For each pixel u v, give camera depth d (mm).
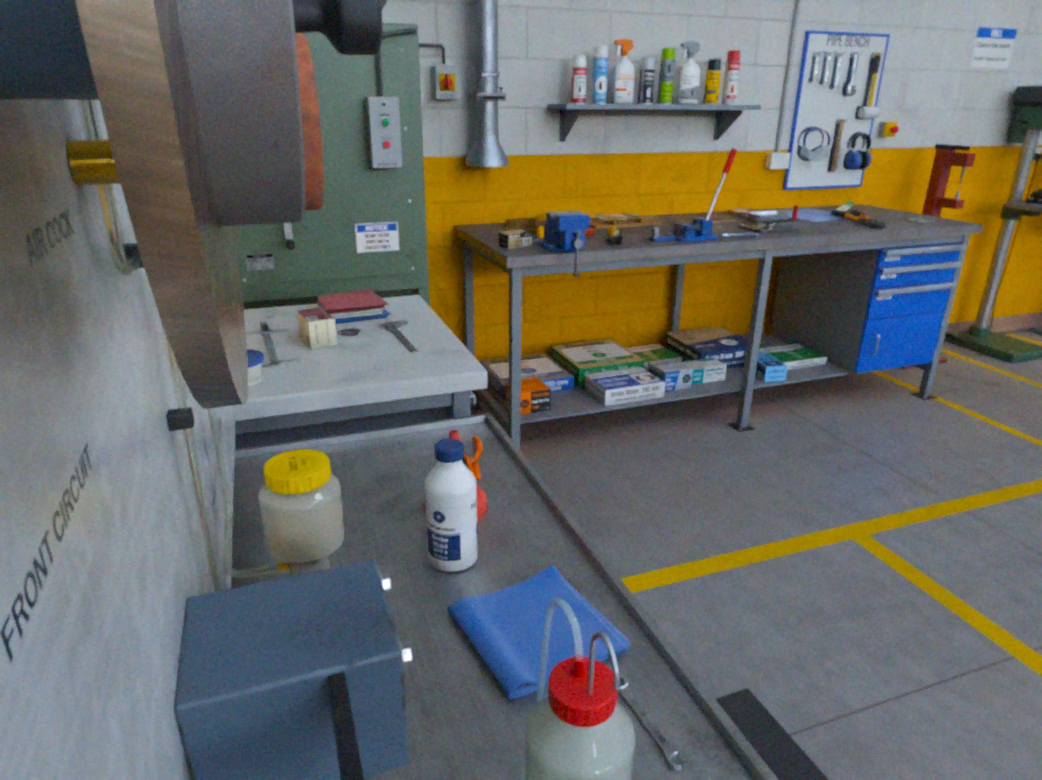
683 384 3230
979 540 2465
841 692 1825
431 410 1562
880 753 1655
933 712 1767
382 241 2477
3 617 205
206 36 164
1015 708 1781
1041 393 3723
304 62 795
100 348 360
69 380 300
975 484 2828
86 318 340
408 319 1819
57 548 258
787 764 1619
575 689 512
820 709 1774
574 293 3539
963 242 3348
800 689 1834
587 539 1038
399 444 1350
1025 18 3885
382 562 1006
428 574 981
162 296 144
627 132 3326
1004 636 2021
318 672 448
